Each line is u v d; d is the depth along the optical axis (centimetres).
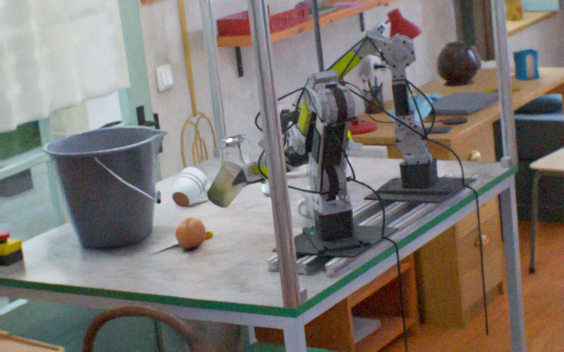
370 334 525.3
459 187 381.8
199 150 492.0
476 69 604.6
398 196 380.1
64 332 426.9
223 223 387.7
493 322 538.3
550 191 652.2
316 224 347.7
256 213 393.8
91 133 392.3
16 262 373.3
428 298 541.3
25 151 946.9
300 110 380.1
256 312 319.6
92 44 463.8
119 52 439.1
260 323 321.1
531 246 585.2
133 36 449.3
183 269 350.9
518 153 655.0
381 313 543.7
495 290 564.3
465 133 526.5
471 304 541.1
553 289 565.8
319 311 324.5
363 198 396.2
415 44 623.3
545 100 650.5
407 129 379.2
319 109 330.3
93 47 427.6
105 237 373.9
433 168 383.1
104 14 457.8
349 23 574.7
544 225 651.5
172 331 471.8
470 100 566.6
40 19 410.8
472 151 536.3
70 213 376.0
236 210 399.2
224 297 326.4
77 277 354.2
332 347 500.1
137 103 452.3
